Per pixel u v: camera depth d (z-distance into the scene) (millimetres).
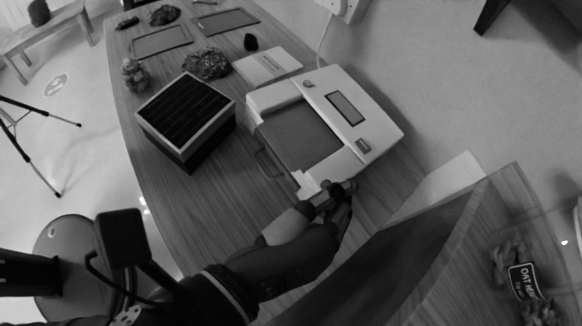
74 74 1187
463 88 331
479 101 315
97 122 1087
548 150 227
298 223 182
